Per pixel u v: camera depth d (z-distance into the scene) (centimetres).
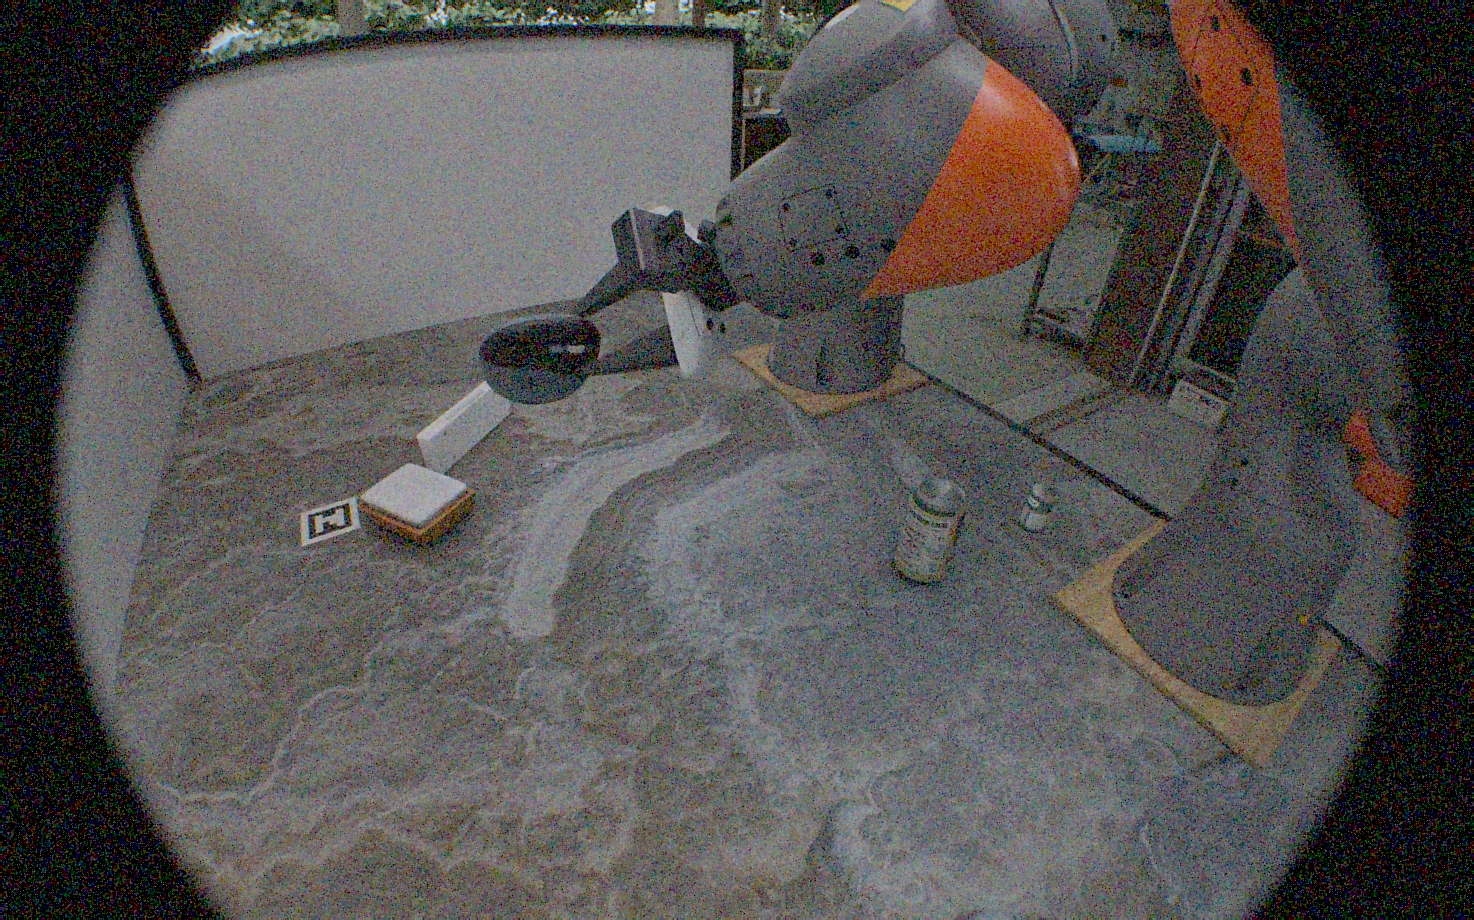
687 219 148.9
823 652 63.2
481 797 49.3
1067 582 72.2
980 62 27.6
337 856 44.0
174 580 66.6
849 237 31.8
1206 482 58.5
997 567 74.1
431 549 73.6
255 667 57.9
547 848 46.3
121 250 81.2
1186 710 56.9
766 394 108.3
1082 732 55.6
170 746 49.2
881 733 55.8
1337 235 12.6
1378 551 199.3
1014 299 400.7
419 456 89.6
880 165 28.5
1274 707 55.5
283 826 45.3
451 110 109.4
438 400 103.3
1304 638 53.0
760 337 128.6
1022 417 271.0
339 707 55.2
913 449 95.1
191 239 95.9
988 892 44.1
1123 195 289.0
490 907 42.3
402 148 108.5
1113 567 72.7
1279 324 47.6
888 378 112.2
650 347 43.9
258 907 39.3
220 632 61.0
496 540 75.4
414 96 104.7
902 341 335.0
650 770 52.2
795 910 43.2
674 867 45.6
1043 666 62.1
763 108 600.9
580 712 56.6
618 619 65.9
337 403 101.9
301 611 64.5
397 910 41.3
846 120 28.4
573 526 78.0
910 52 26.3
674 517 80.1
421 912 41.4
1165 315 278.9
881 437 97.7
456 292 128.9
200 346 105.8
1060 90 38.6
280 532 74.8
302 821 45.9
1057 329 329.9
